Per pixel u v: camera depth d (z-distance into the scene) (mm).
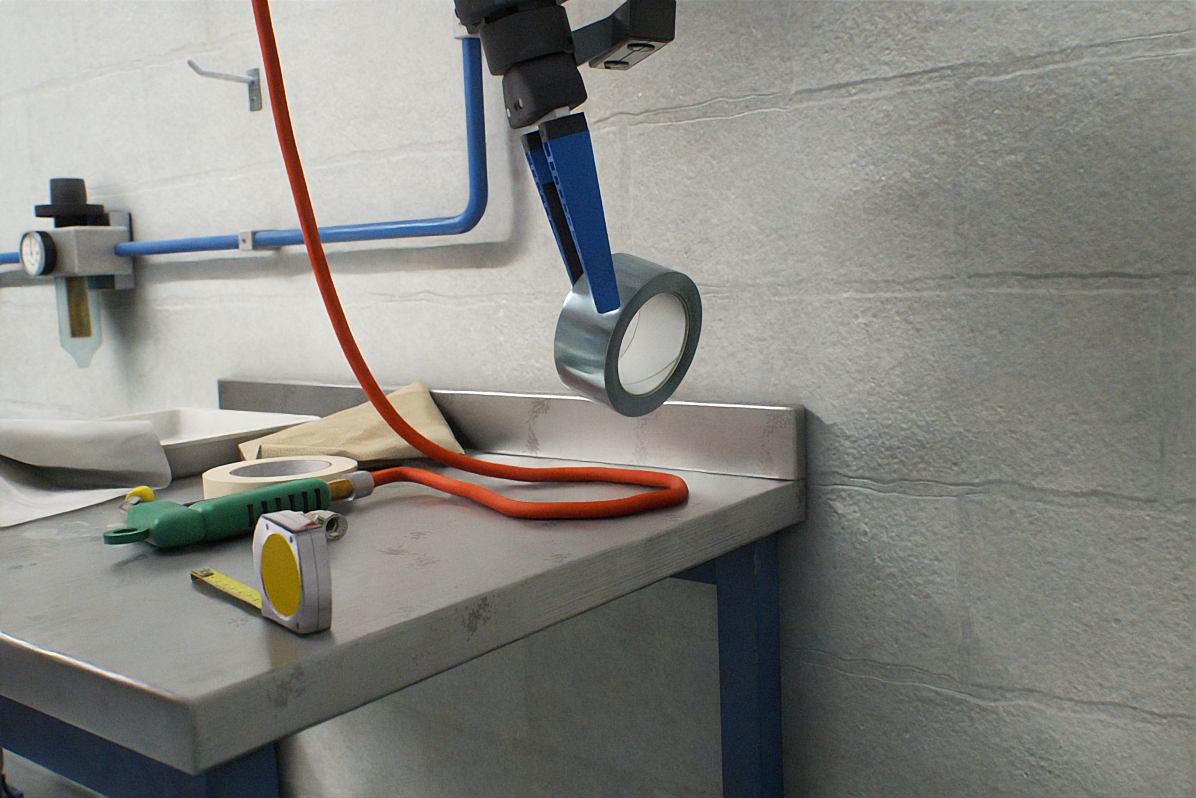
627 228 1008
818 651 939
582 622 1092
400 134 1169
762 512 870
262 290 1337
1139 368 765
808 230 902
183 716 491
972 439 840
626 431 1009
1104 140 763
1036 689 832
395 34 1157
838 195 883
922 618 880
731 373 960
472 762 1208
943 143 829
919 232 847
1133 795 799
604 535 756
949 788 882
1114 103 756
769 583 915
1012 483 826
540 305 1080
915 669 888
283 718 526
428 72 1135
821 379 910
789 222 911
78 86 1532
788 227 912
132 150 1470
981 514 842
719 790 1016
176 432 1292
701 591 1003
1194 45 724
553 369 1079
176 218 1427
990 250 817
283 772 1420
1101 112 762
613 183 1012
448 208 1139
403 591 642
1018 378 815
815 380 913
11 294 1710
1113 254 767
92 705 539
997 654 847
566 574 686
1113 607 793
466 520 818
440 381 1173
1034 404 810
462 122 1114
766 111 913
